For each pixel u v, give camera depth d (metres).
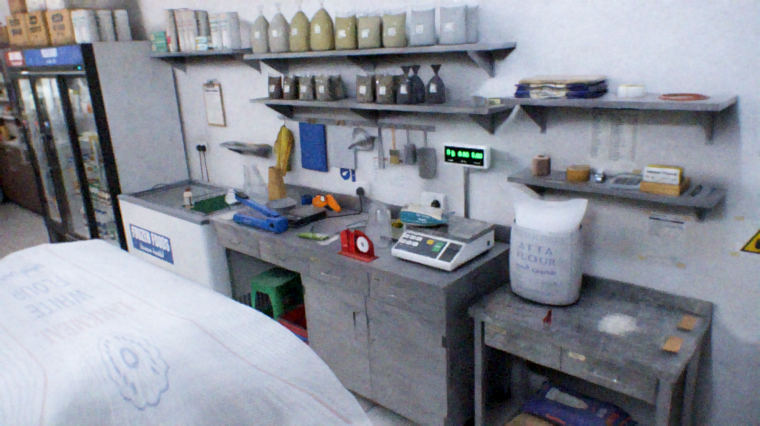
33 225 6.601
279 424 0.725
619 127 2.270
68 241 5.194
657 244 2.286
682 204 1.998
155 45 4.116
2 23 6.889
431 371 2.502
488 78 2.612
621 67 2.208
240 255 3.717
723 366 2.235
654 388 1.950
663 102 1.892
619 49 2.196
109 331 0.715
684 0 2.008
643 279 2.362
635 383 1.992
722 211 2.097
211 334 0.735
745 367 2.181
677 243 2.233
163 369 0.662
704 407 2.327
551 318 2.197
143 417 0.637
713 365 2.260
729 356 2.210
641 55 2.148
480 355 2.433
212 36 3.617
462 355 2.523
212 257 3.555
